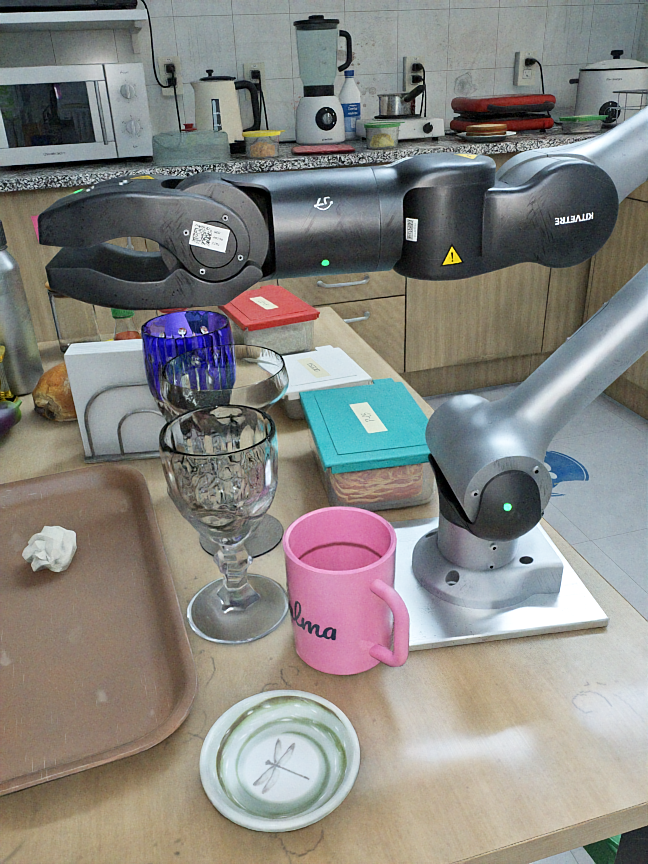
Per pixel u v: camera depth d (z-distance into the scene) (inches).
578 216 16.85
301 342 42.41
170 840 15.78
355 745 16.71
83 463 31.50
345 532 20.95
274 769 16.89
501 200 16.85
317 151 83.10
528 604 21.65
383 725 18.29
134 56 93.13
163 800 16.66
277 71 98.47
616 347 19.41
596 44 108.68
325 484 29.05
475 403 22.12
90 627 21.82
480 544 21.43
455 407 22.19
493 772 16.95
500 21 103.46
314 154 83.82
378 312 93.92
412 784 16.76
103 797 16.79
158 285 16.26
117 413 30.89
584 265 99.19
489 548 21.48
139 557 24.87
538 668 19.79
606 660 19.95
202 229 15.81
